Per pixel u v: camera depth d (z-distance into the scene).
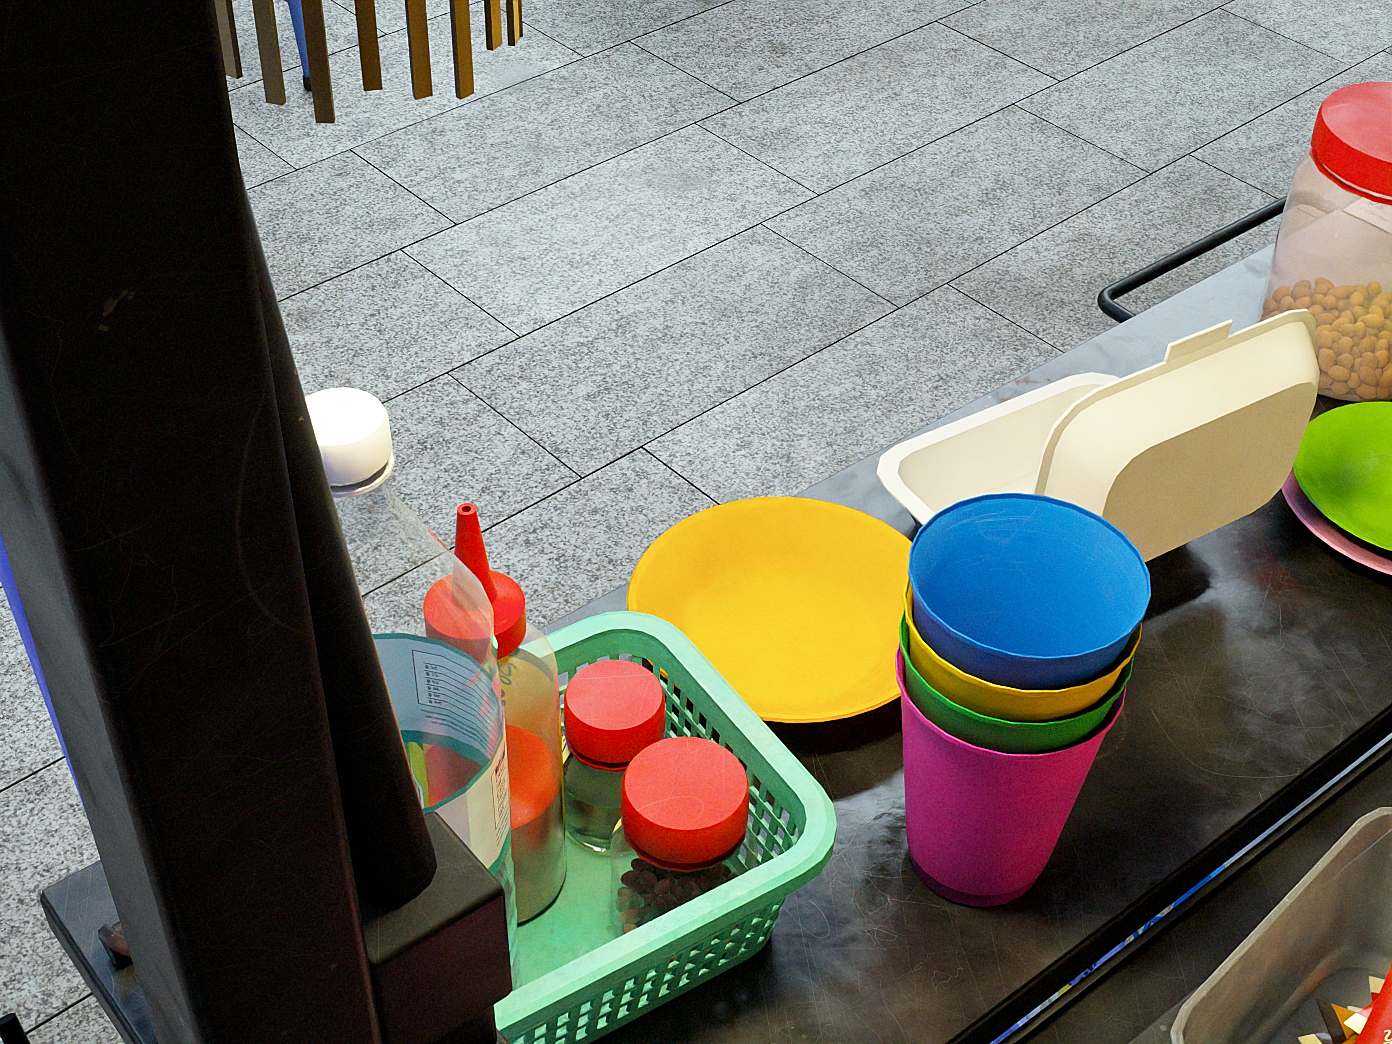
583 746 0.796
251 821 0.341
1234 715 0.910
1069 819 0.859
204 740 0.322
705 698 0.814
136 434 0.277
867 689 0.900
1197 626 0.957
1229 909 0.856
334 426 0.556
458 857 0.421
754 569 0.969
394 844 0.405
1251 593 0.976
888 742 0.893
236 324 0.278
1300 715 0.911
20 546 0.305
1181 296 1.183
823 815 0.759
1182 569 0.989
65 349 0.261
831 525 0.973
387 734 0.396
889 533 0.961
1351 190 1.025
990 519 0.766
